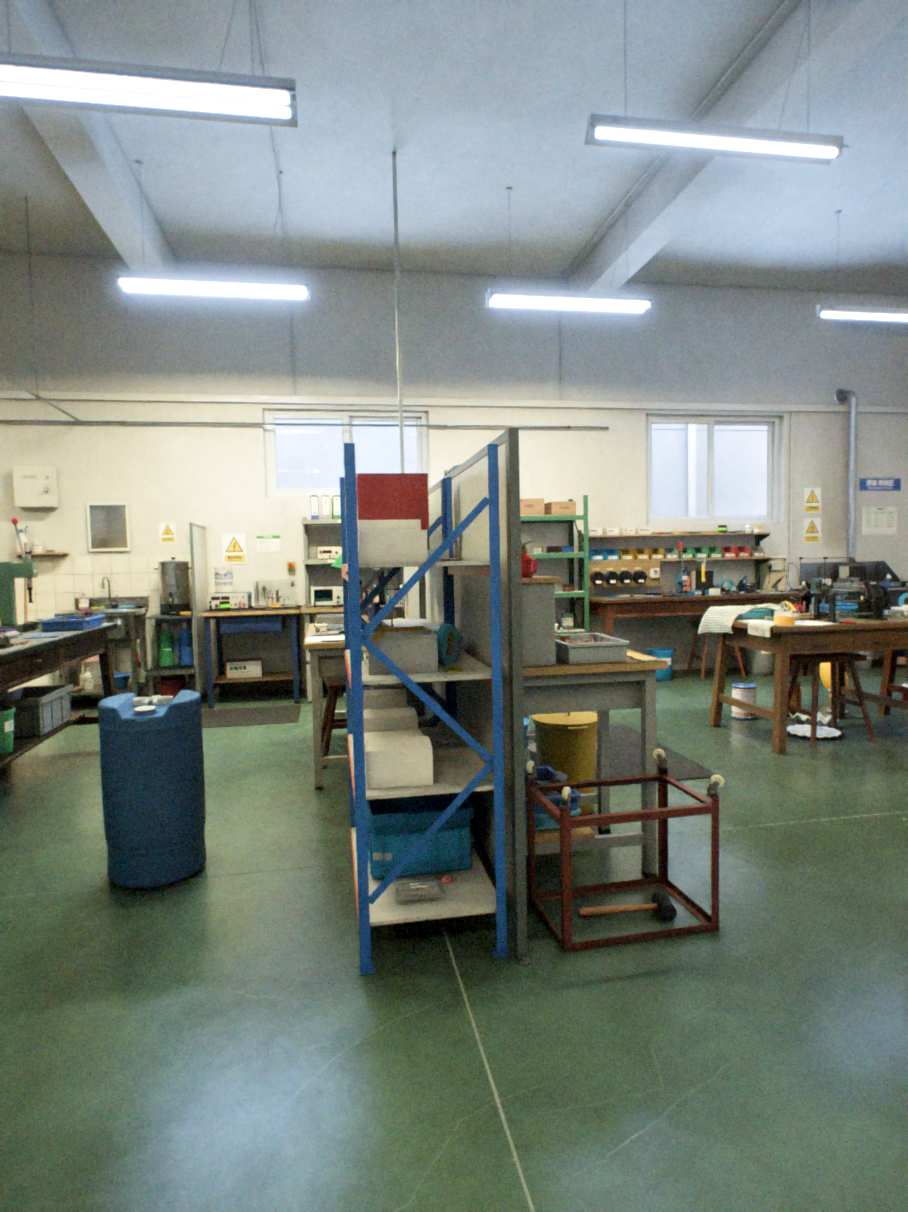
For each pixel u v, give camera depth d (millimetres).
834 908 2258
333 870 2623
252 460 6285
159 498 6170
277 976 1954
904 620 4187
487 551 2234
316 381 6339
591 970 1948
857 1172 1294
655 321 6854
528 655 2373
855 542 7150
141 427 6110
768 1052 1612
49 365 5956
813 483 7251
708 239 5921
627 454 6886
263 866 2671
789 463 7191
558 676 2406
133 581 6168
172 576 5949
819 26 3272
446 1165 1329
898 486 7419
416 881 2207
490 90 3984
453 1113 1454
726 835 2868
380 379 6436
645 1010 1771
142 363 6081
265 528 6340
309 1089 1530
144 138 4356
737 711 4896
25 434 5956
